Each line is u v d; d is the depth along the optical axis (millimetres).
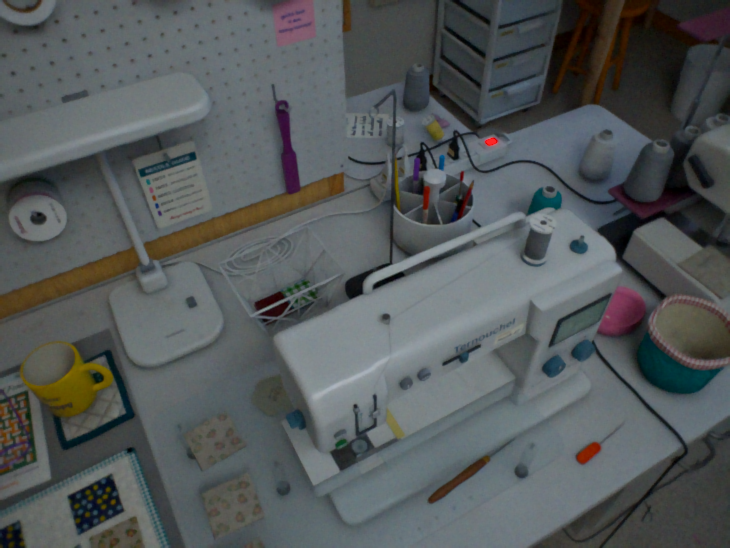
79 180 931
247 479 767
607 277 739
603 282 739
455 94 2720
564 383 924
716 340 929
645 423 906
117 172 954
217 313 1032
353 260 1139
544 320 727
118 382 957
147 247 1114
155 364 974
